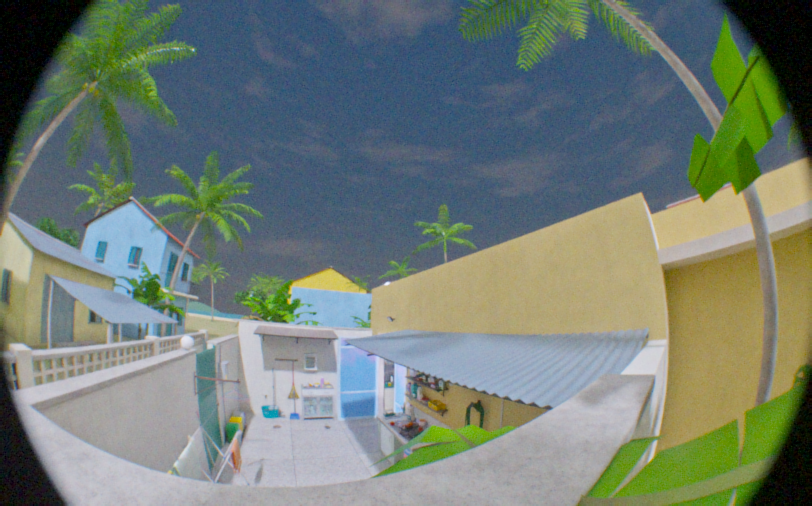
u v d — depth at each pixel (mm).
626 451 173
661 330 1066
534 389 931
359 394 5349
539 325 2125
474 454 270
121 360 1636
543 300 2130
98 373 553
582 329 1703
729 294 758
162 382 1316
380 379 5725
